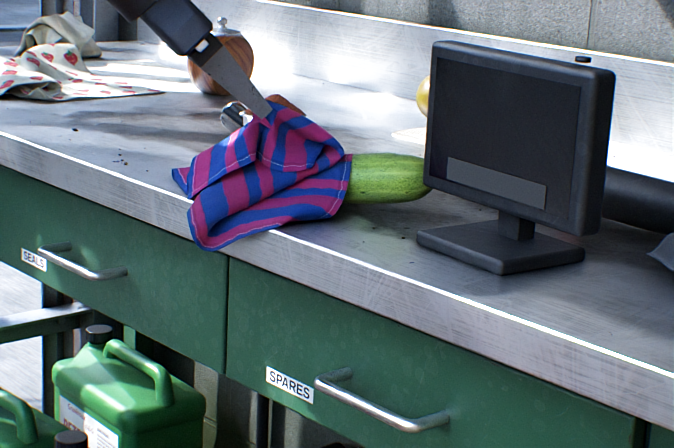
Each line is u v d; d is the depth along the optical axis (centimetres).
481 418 95.2
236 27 197.9
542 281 92.9
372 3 177.8
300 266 100.9
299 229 103.6
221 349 119.3
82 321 235.4
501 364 93.1
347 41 179.4
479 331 87.2
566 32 153.5
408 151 137.0
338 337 106.3
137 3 102.3
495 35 160.6
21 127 139.1
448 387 97.4
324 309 107.2
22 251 146.4
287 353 111.8
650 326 84.2
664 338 82.0
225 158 108.1
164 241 124.1
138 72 182.7
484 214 111.6
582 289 91.5
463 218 109.8
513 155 95.6
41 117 145.4
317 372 109.0
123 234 129.6
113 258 131.7
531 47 154.9
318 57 184.5
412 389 100.4
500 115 96.3
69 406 209.2
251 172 108.2
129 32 224.6
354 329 104.7
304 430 202.1
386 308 94.0
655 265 98.5
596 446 87.3
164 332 126.2
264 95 168.6
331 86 179.2
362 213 109.4
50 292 232.5
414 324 92.0
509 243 98.0
